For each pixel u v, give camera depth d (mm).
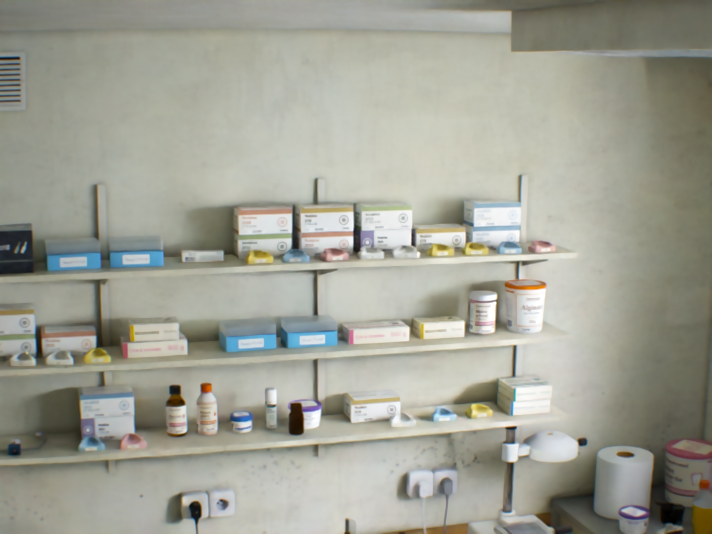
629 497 3657
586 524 3648
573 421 3856
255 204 3415
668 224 3839
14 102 3151
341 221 3378
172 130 3307
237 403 3501
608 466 3671
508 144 3618
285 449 3571
